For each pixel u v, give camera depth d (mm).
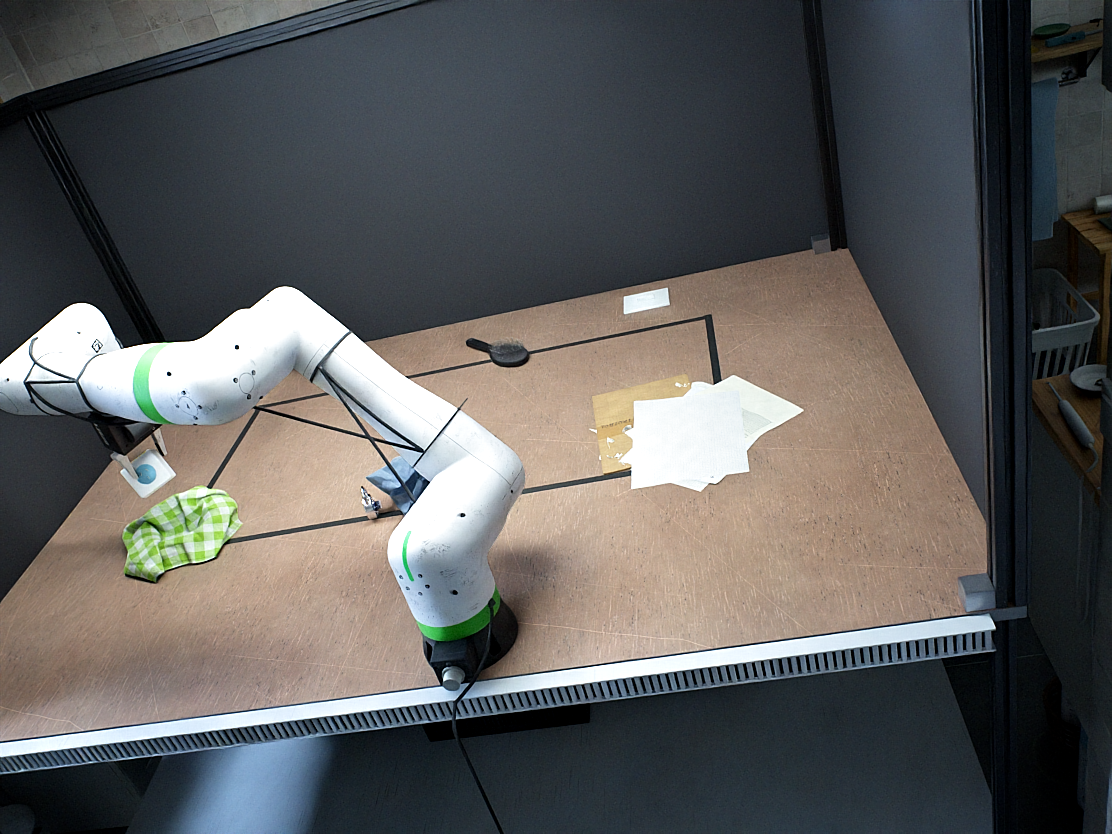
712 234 2407
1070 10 2786
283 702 1517
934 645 1311
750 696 2076
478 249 2473
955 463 1581
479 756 2130
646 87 2226
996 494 1203
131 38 3005
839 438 1721
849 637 1335
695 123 2262
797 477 1658
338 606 1687
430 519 1395
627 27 2158
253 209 2456
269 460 2210
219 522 1965
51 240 2351
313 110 2309
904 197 1595
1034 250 3184
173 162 2403
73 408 1517
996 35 917
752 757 1945
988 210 1009
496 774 2076
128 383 1401
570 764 2048
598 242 2440
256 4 2926
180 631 1745
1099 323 2978
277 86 2284
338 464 2112
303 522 1949
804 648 1340
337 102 2294
